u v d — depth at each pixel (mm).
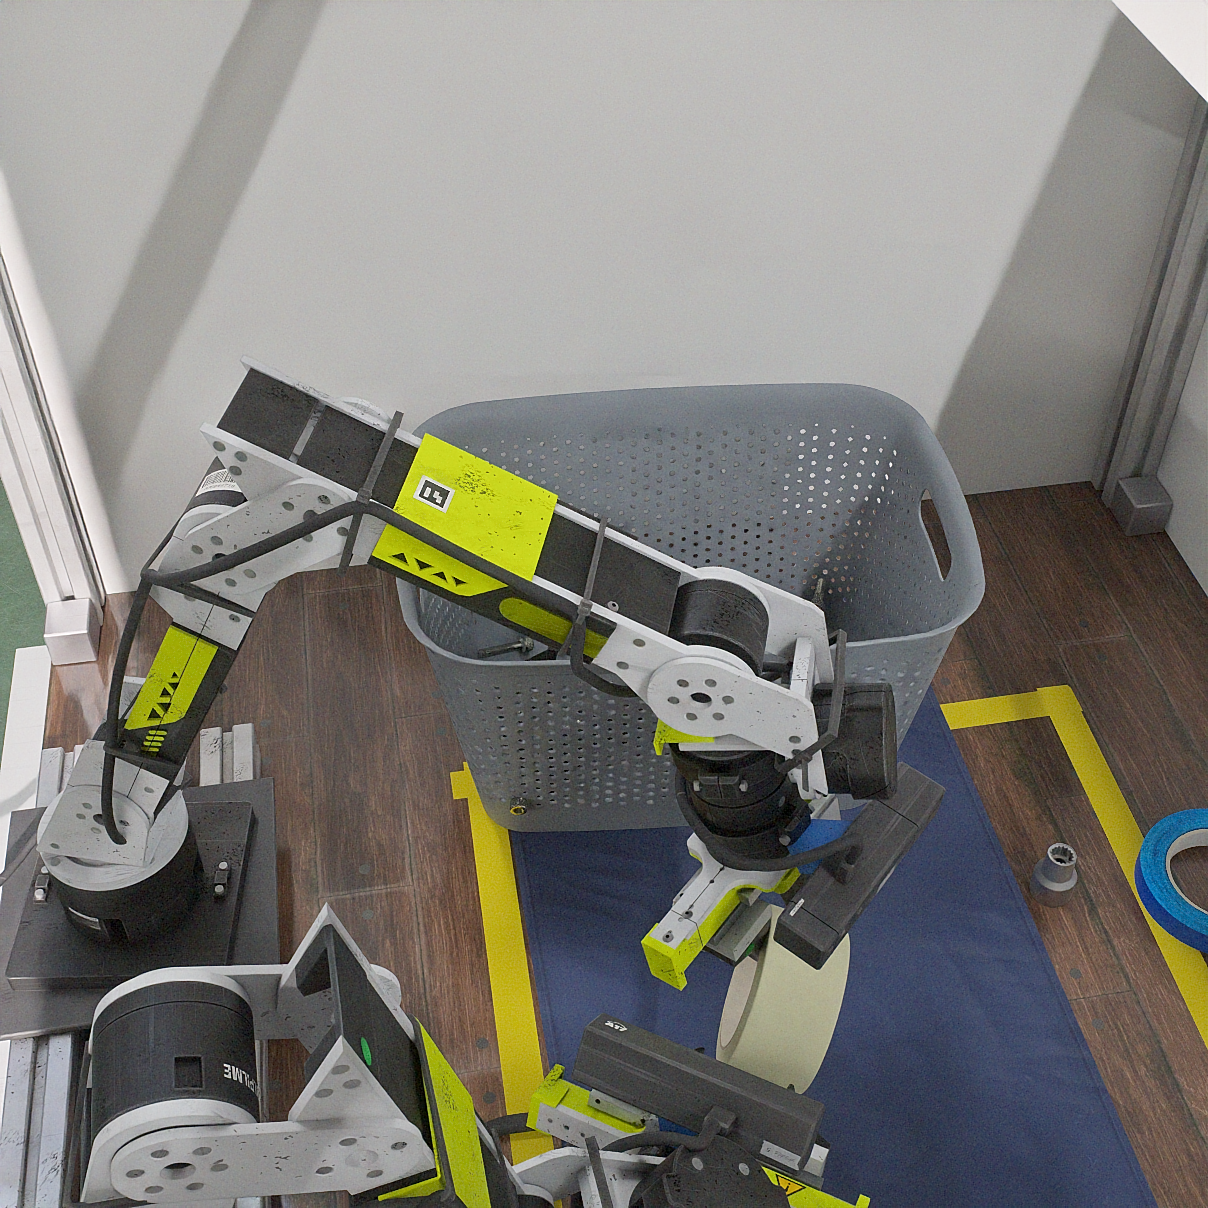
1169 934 1116
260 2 1033
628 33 1092
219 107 1078
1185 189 1245
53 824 974
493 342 1250
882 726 809
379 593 1363
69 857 1008
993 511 1442
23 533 1250
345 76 1078
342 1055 521
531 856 1162
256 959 1046
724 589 806
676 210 1196
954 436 1405
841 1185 983
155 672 852
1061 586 1371
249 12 1036
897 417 1187
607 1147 759
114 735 887
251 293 1182
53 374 1200
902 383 1352
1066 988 1085
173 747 899
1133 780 1217
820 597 1280
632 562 802
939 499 1131
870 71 1144
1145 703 1274
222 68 1059
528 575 760
